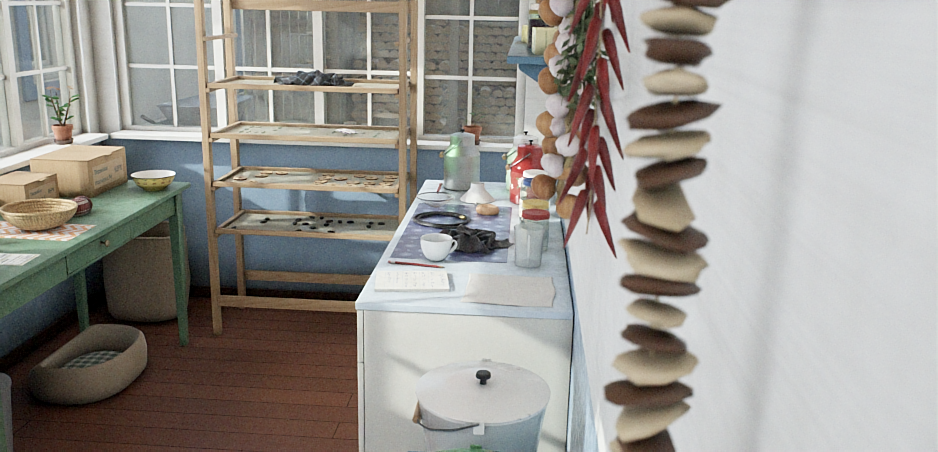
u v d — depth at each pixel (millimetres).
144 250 3927
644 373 466
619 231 1214
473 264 2475
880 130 335
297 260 4327
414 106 3928
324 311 4246
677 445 723
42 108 3836
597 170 938
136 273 3952
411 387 2201
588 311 1694
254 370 3566
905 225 310
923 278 295
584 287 1823
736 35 575
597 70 912
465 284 2302
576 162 956
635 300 472
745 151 539
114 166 3540
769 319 473
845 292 364
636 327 476
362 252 4288
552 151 1727
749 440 503
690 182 712
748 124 534
